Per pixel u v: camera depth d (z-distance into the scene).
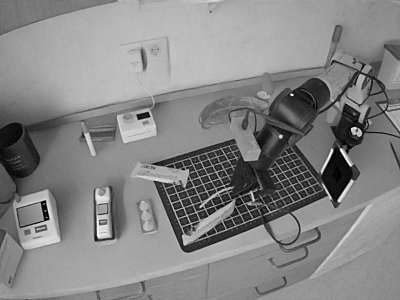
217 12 0.945
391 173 0.892
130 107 1.081
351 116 0.904
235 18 0.979
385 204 1.017
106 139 0.973
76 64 0.922
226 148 0.958
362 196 0.838
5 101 0.912
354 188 0.858
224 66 1.112
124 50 0.935
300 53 1.169
